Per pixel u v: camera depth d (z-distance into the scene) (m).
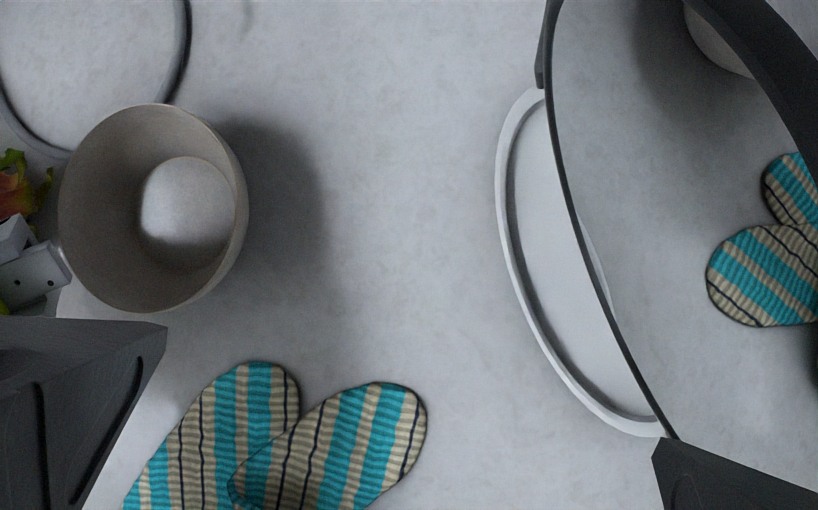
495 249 0.346
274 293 0.357
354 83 0.356
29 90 0.377
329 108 0.357
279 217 0.358
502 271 0.345
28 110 0.377
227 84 0.363
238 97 0.362
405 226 0.351
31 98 0.377
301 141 0.358
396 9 0.355
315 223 0.356
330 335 0.353
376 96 0.354
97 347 0.091
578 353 0.332
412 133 0.352
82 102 0.373
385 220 0.352
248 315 0.358
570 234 0.335
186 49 0.366
